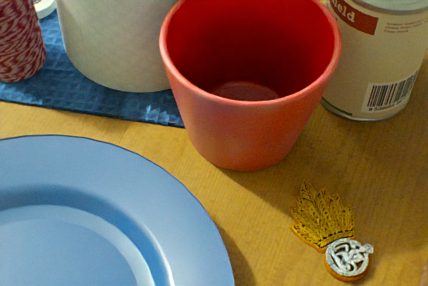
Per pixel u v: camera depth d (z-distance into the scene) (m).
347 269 0.442
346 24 0.460
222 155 0.470
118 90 0.530
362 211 0.476
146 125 0.515
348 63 0.481
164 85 0.527
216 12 0.476
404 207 0.479
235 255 0.455
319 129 0.516
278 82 0.517
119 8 0.463
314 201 0.477
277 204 0.478
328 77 0.420
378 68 0.475
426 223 0.472
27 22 0.499
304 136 0.512
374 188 0.487
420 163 0.501
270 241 0.461
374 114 0.515
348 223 0.467
